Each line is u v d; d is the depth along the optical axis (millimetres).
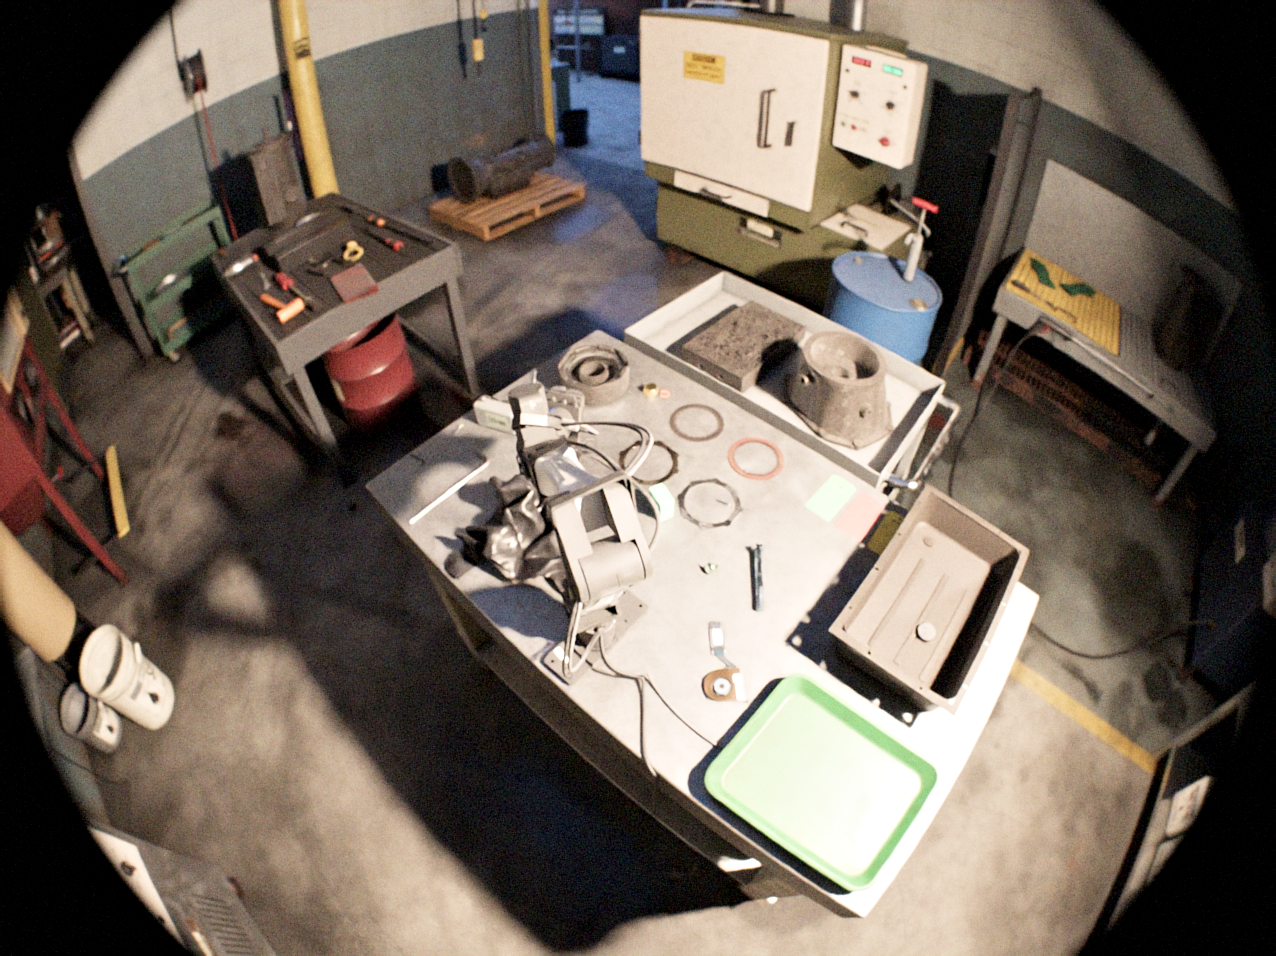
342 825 1465
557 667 960
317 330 1925
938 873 1340
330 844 1413
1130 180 2019
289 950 1112
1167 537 2136
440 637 1961
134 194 2568
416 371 2948
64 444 2682
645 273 3562
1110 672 1718
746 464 1277
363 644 1925
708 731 892
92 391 3078
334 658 1878
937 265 3349
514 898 1364
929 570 1082
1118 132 1907
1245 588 1304
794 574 1090
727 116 2585
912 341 2141
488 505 1205
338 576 2114
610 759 1503
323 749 1639
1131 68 1590
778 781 825
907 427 1457
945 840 1415
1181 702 1540
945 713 880
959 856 1366
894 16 2444
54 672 1486
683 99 2682
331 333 1982
